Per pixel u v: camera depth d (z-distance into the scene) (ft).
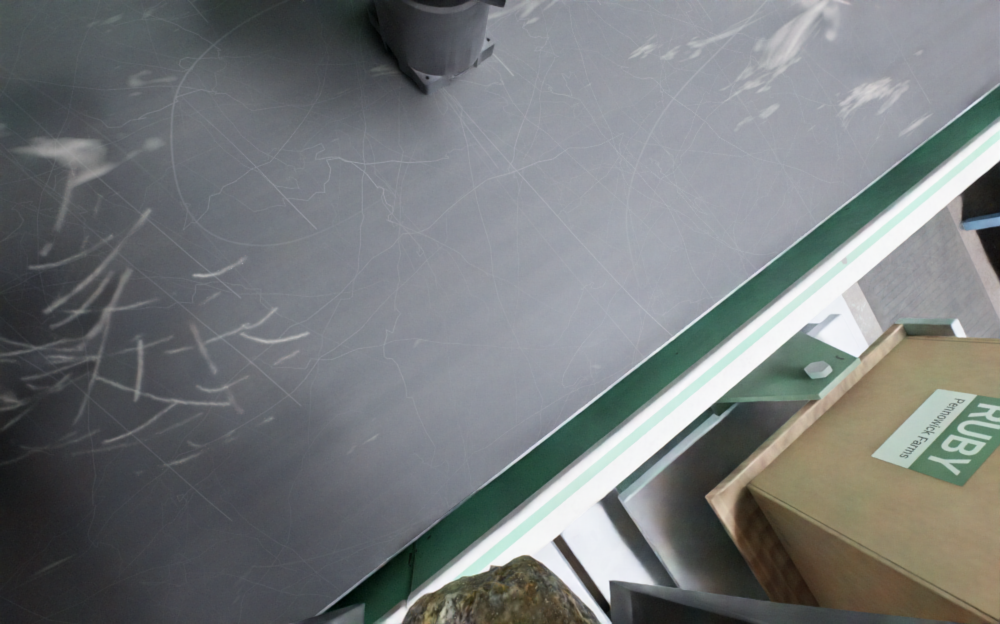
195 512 0.651
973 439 1.011
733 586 1.684
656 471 1.607
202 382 0.654
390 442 0.726
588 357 0.823
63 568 0.608
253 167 0.673
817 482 1.157
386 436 0.724
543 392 0.799
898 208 0.888
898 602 0.933
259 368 0.674
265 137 0.678
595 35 0.830
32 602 0.598
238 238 0.667
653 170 0.863
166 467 0.641
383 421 0.723
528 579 0.225
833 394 1.388
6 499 0.591
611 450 0.711
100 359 0.620
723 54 0.909
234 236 0.666
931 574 0.825
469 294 0.763
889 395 1.280
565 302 0.811
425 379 0.742
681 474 1.624
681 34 0.881
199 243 0.653
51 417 0.605
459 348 0.758
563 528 0.689
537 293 0.797
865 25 1.016
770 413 1.735
